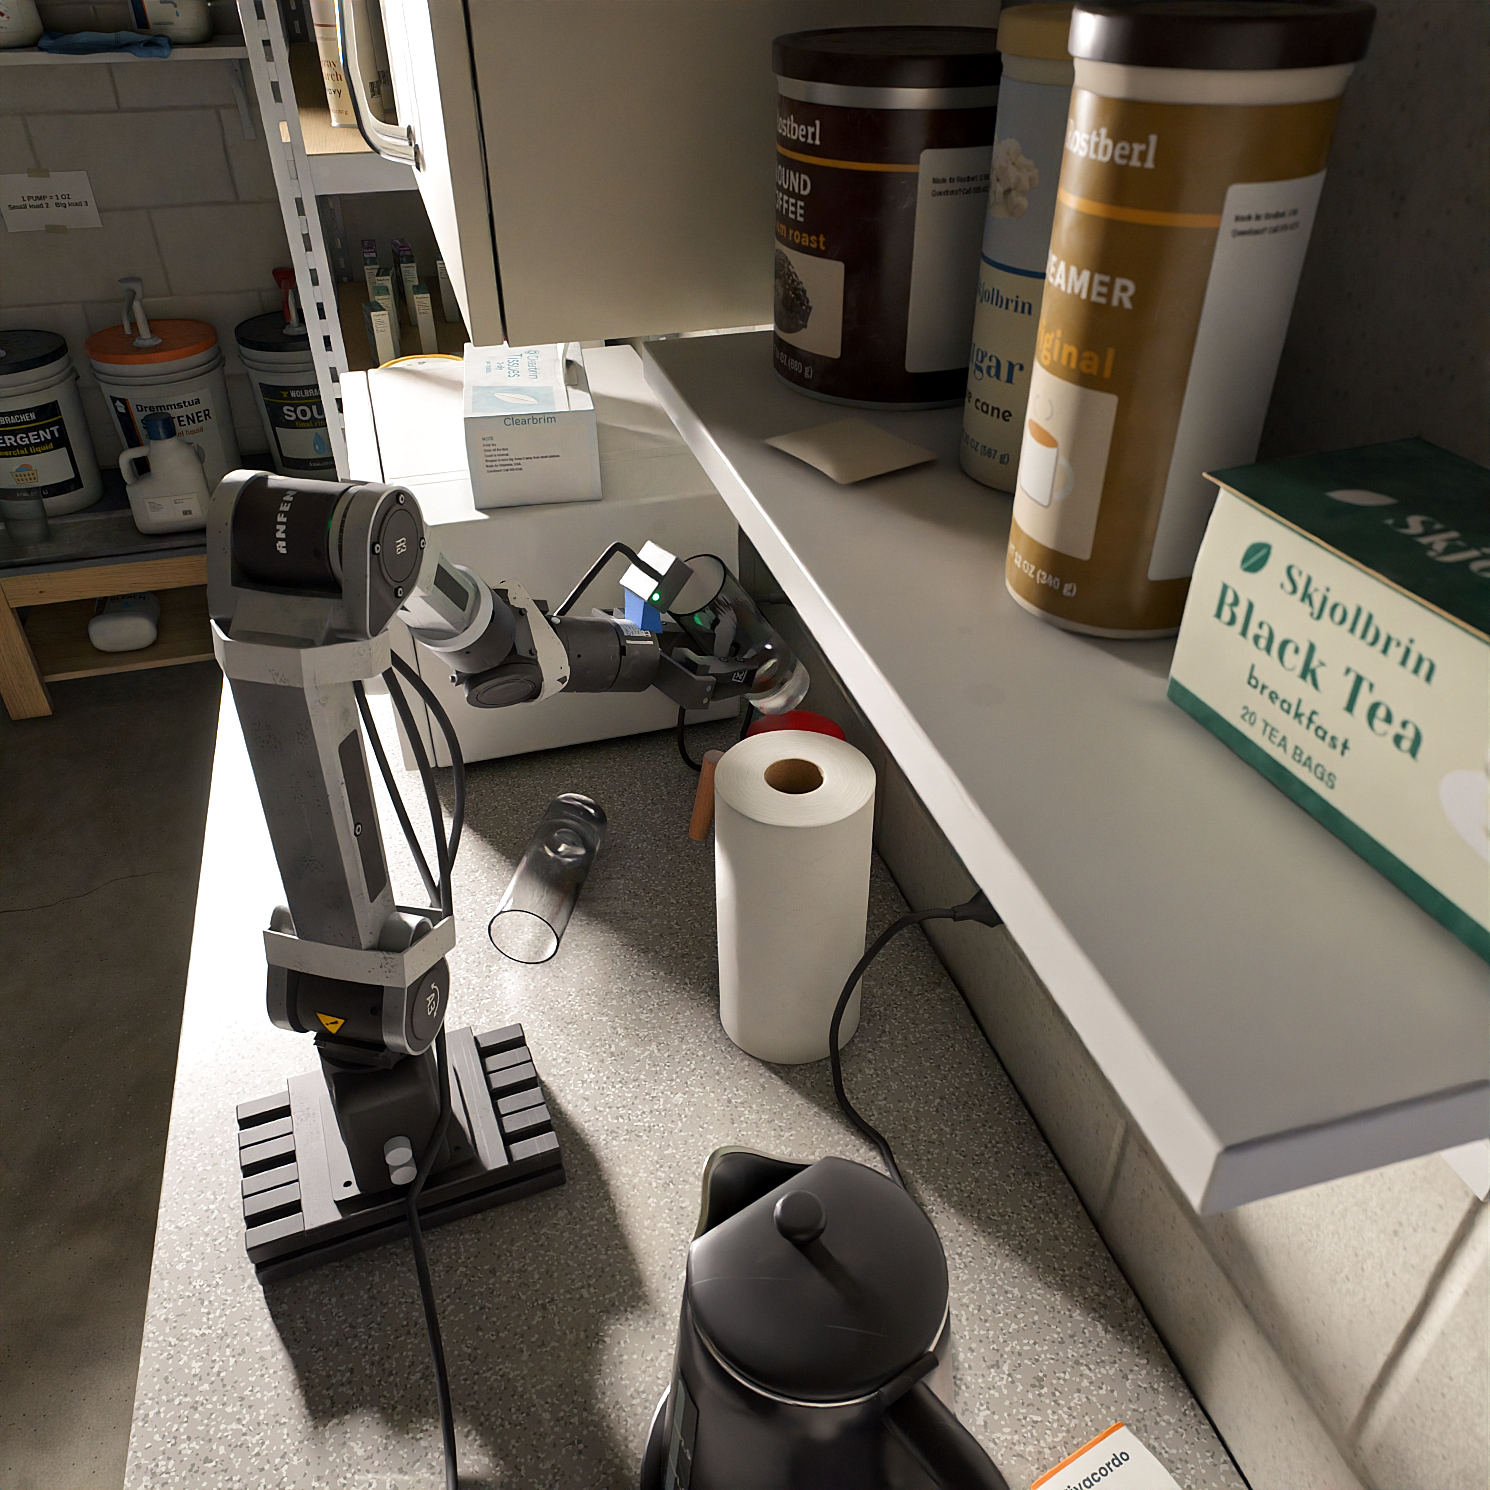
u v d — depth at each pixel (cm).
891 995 98.1
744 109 67.3
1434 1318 52.0
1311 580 31.5
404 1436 70.6
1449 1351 51.5
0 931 236.1
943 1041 94.2
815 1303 53.4
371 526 61.0
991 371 49.1
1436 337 43.7
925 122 51.9
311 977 73.6
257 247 301.4
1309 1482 63.0
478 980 99.8
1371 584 29.7
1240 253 34.0
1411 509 31.8
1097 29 32.8
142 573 284.5
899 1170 84.8
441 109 63.6
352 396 135.6
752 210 70.4
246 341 288.5
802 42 56.2
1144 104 32.7
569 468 109.6
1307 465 34.2
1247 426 37.6
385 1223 79.9
